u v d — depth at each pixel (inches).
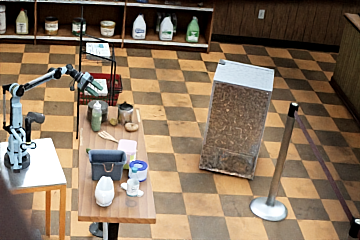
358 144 239.57
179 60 289.91
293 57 303.77
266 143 234.78
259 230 193.18
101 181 137.10
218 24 306.39
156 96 259.27
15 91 132.95
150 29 306.35
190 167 218.58
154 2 285.08
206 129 207.69
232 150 209.42
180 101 257.03
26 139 122.08
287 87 275.25
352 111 259.23
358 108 253.93
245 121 201.76
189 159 222.58
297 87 276.15
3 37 292.37
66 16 303.39
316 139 240.01
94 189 140.51
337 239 191.77
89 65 279.84
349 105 262.22
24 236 5.54
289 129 182.23
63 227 148.33
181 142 231.38
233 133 205.60
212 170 216.12
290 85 277.20
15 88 132.88
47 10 301.29
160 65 284.06
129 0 285.22
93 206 135.65
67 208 196.85
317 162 226.62
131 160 145.73
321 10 300.32
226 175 215.98
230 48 306.15
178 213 197.72
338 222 198.68
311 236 192.24
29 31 296.63
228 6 300.36
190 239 188.10
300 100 265.92
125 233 188.77
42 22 305.17
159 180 211.32
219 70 202.29
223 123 204.55
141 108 250.26
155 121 242.59
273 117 251.59
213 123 205.63
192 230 191.48
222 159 212.99
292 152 230.93
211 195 206.23
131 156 145.00
